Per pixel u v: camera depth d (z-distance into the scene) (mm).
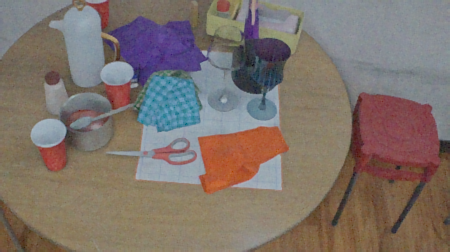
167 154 1224
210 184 1166
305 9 1778
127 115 1311
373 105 1820
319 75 1454
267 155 1241
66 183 1163
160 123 1275
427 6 1725
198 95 1371
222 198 1168
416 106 1833
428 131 1755
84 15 1227
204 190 1177
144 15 1582
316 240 1980
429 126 1772
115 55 1329
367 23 1804
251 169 1206
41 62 1420
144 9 1602
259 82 1239
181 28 1544
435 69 1944
